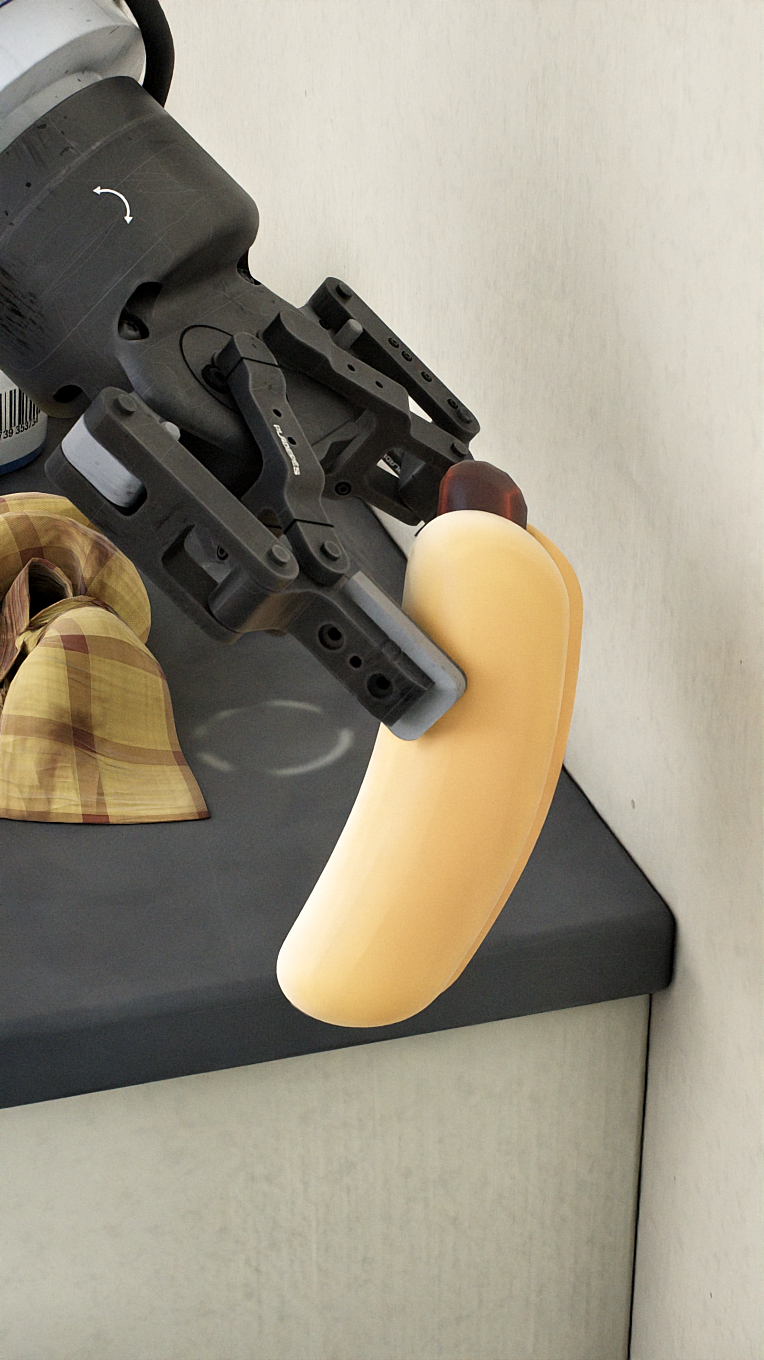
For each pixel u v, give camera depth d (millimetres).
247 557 440
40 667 684
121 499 448
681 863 605
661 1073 645
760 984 559
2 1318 626
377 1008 490
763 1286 585
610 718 648
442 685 463
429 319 787
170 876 633
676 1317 661
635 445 597
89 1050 573
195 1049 583
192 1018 578
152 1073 583
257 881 630
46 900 621
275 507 465
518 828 486
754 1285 592
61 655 684
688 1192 635
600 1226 679
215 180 484
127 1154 612
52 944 600
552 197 638
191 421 467
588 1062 646
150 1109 607
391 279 833
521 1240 672
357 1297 663
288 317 504
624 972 614
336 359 511
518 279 679
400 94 785
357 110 850
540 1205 668
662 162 551
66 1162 607
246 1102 616
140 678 701
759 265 502
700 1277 634
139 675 701
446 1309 677
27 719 680
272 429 469
